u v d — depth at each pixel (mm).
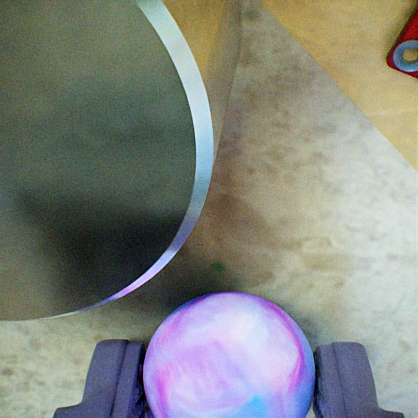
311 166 162
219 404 155
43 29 101
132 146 110
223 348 157
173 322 166
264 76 152
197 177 112
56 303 130
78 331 197
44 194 117
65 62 104
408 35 141
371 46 144
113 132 109
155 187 114
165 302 188
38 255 124
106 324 195
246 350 157
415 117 151
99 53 102
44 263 125
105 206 117
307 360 165
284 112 156
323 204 167
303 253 175
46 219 120
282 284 181
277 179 165
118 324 194
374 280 177
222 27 121
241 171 165
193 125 107
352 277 178
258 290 183
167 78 103
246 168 164
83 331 197
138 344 179
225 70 121
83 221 119
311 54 146
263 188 167
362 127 156
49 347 202
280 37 147
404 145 155
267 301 171
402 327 184
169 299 188
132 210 116
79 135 110
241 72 152
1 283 129
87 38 101
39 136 111
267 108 156
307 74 150
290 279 180
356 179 163
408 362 191
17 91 107
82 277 126
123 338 197
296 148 160
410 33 141
